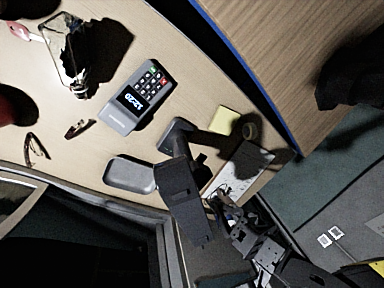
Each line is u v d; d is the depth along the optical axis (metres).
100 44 0.250
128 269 2.291
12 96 0.246
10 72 0.228
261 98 1.473
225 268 0.504
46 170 0.351
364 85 0.324
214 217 0.668
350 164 1.078
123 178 0.434
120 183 0.437
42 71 0.241
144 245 0.634
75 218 0.450
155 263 0.501
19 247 1.722
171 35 0.277
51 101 0.274
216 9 0.237
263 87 0.364
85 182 0.407
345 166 1.104
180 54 0.302
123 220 0.516
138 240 0.621
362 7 0.300
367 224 0.863
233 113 0.406
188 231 0.203
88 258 2.337
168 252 0.480
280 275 0.153
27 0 0.194
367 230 0.854
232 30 0.265
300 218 1.231
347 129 1.194
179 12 0.910
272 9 0.256
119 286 3.646
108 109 0.275
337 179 1.117
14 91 0.243
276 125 1.735
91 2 0.211
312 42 0.316
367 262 0.140
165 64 0.306
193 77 0.336
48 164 0.344
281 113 0.415
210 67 0.333
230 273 0.496
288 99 0.393
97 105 0.310
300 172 1.422
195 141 0.435
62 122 0.304
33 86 0.249
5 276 1.985
